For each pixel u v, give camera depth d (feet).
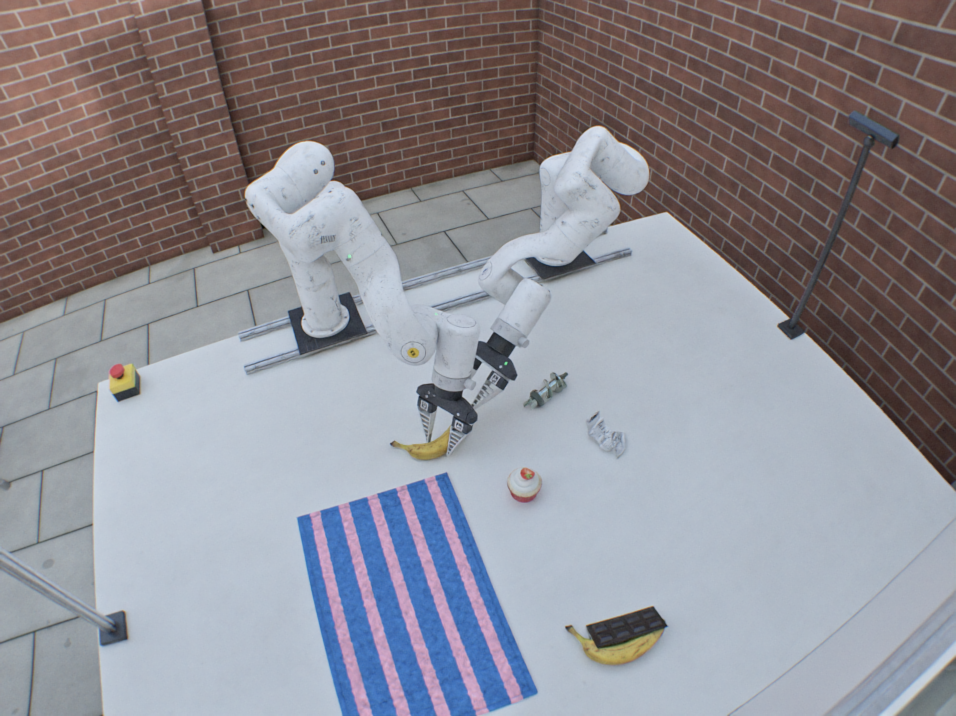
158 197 9.520
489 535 3.373
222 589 3.101
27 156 7.713
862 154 3.256
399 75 10.076
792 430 3.834
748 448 3.746
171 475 3.675
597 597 3.066
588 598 3.065
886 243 5.347
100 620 2.692
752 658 2.718
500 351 3.671
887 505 3.314
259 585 3.132
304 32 8.716
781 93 5.984
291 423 4.002
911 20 4.093
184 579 3.132
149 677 2.672
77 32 6.893
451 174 12.190
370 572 3.195
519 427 3.947
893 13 4.212
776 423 3.887
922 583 1.916
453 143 11.660
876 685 0.922
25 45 6.645
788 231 6.769
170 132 8.520
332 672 2.766
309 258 2.868
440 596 3.089
